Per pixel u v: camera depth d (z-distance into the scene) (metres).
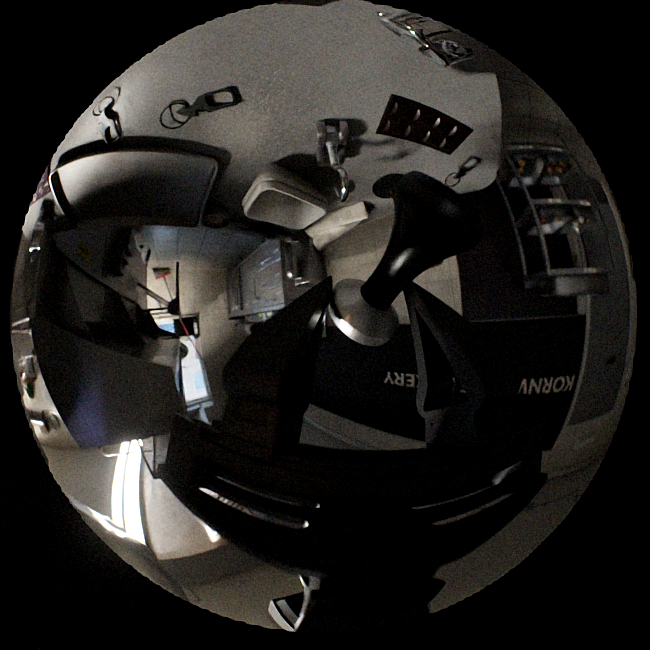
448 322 0.058
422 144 0.140
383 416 1.486
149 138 0.060
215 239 1.599
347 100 0.091
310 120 0.119
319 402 2.133
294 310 0.069
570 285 0.233
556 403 0.378
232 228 0.347
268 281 1.613
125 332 0.526
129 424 0.166
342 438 1.874
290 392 0.080
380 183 0.239
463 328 0.054
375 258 1.444
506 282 0.738
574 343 0.319
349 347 1.717
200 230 1.326
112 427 0.130
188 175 0.150
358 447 1.704
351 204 0.318
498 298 0.792
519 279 0.663
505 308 0.760
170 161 0.111
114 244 0.423
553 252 0.421
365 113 0.108
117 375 0.171
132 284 0.788
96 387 0.125
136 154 0.066
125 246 0.536
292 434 0.057
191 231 1.286
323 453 0.057
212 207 0.234
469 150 0.123
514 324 0.710
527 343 0.636
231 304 2.675
